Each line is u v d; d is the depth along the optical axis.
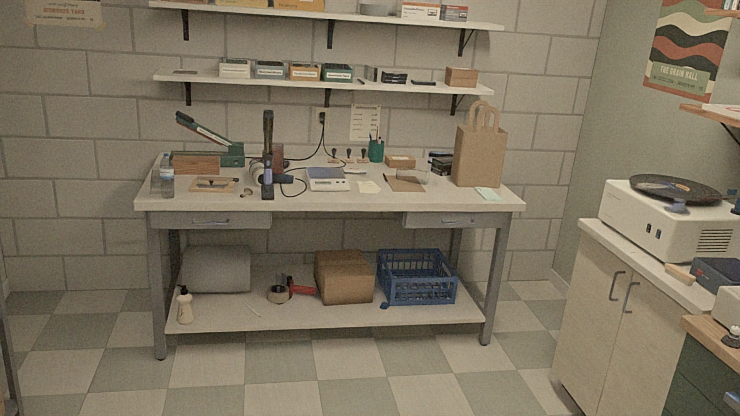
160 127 2.796
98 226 2.916
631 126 2.779
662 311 1.845
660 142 2.580
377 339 2.811
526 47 2.982
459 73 2.799
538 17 2.937
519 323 3.049
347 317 2.675
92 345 2.597
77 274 2.986
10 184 2.766
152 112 2.764
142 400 2.291
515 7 2.897
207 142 2.864
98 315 2.823
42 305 2.868
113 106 2.722
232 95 2.802
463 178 2.646
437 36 2.879
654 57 2.618
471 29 2.899
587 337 2.258
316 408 2.323
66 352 2.537
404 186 2.608
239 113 2.840
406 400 2.409
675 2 2.489
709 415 1.543
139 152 2.819
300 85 2.626
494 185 2.675
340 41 2.802
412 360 2.673
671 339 1.805
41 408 2.208
